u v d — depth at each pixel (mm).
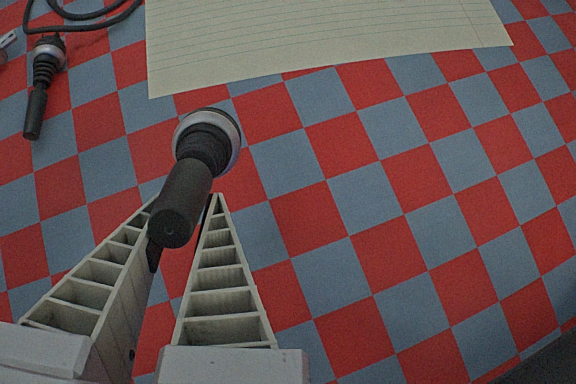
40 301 95
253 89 312
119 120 303
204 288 115
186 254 271
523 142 302
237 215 280
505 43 334
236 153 186
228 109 306
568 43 340
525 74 324
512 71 324
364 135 301
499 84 319
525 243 276
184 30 330
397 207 284
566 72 328
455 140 301
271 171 291
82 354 78
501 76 322
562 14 353
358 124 303
